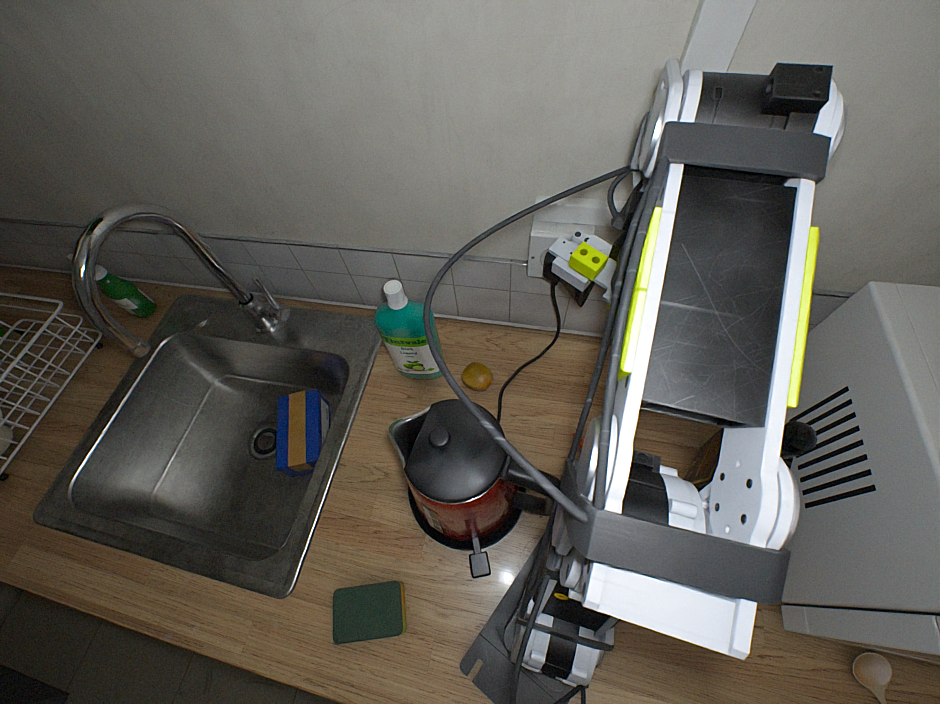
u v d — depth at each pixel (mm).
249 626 563
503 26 366
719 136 182
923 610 327
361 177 555
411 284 732
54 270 1001
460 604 551
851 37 318
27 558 644
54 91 535
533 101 419
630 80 381
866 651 477
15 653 1383
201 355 917
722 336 176
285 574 591
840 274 517
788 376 166
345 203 604
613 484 170
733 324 176
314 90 459
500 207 549
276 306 758
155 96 510
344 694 513
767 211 182
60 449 741
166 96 506
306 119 494
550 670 373
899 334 395
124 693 1292
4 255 993
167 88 496
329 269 746
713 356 176
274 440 886
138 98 518
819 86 168
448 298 744
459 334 775
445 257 647
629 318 187
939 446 340
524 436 661
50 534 661
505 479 422
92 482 736
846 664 473
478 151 483
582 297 453
